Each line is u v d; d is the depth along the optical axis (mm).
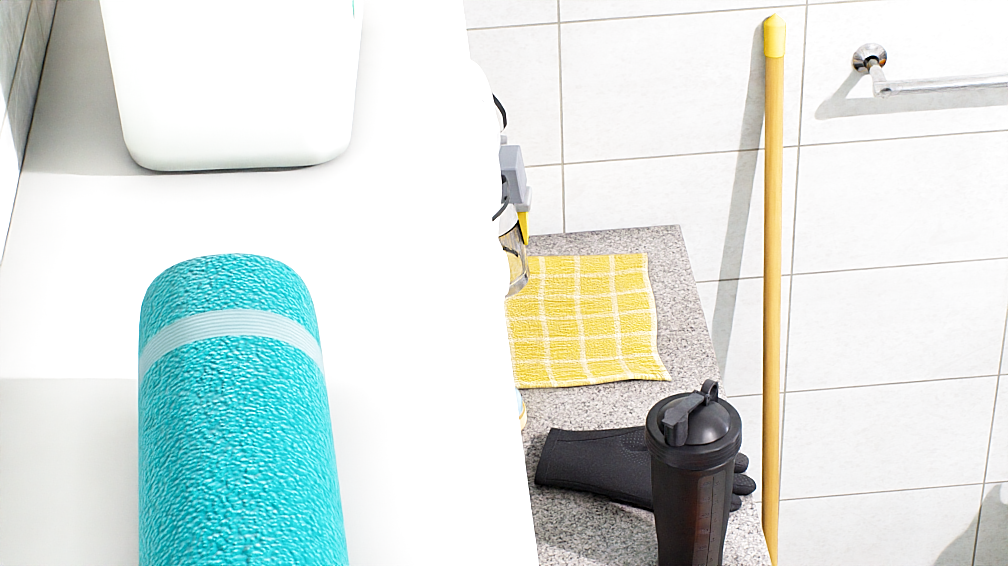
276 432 812
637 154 2519
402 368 968
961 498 2912
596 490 2153
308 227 1069
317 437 827
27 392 964
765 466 2686
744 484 2150
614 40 2420
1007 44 2468
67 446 931
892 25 2439
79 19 1268
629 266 2496
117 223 1079
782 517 2906
